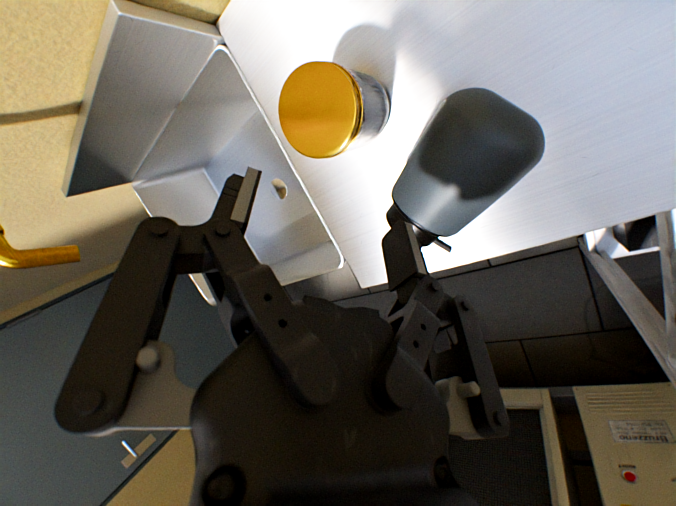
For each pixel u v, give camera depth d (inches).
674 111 6.47
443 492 2.20
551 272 37.50
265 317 2.83
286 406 2.60
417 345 3.52
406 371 3.06
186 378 61.68
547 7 6.91
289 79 7.80
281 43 11.01
